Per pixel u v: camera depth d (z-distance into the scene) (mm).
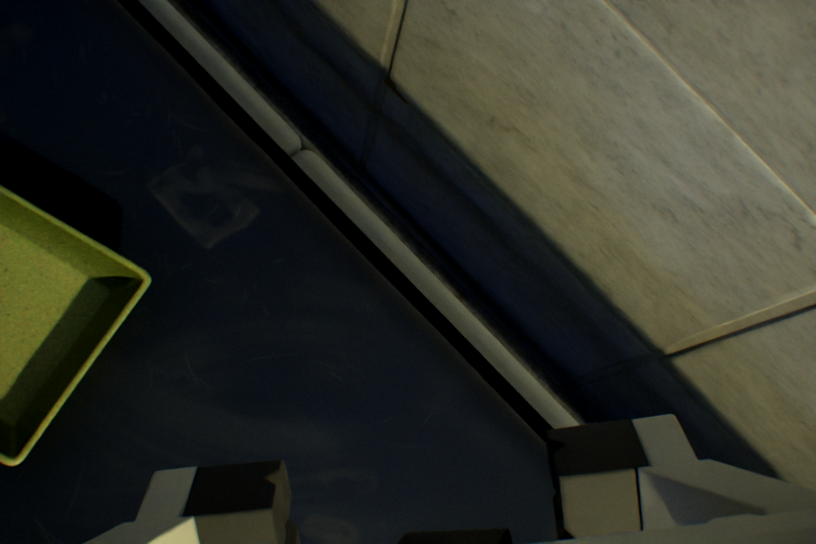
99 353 521
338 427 543
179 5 833
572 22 509
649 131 529
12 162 551
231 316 546
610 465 159
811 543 116
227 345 545
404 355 549
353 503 539
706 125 485
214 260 550
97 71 558
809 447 661
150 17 622
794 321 556
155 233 550
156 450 536
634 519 159
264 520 159
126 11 574
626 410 910
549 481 548
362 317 550
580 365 918
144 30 573
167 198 553
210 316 546
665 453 159
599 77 528
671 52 462
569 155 623
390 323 552
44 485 531
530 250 799
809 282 515
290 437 541
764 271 542
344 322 550
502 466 546
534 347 991
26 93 555
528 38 556
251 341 546
